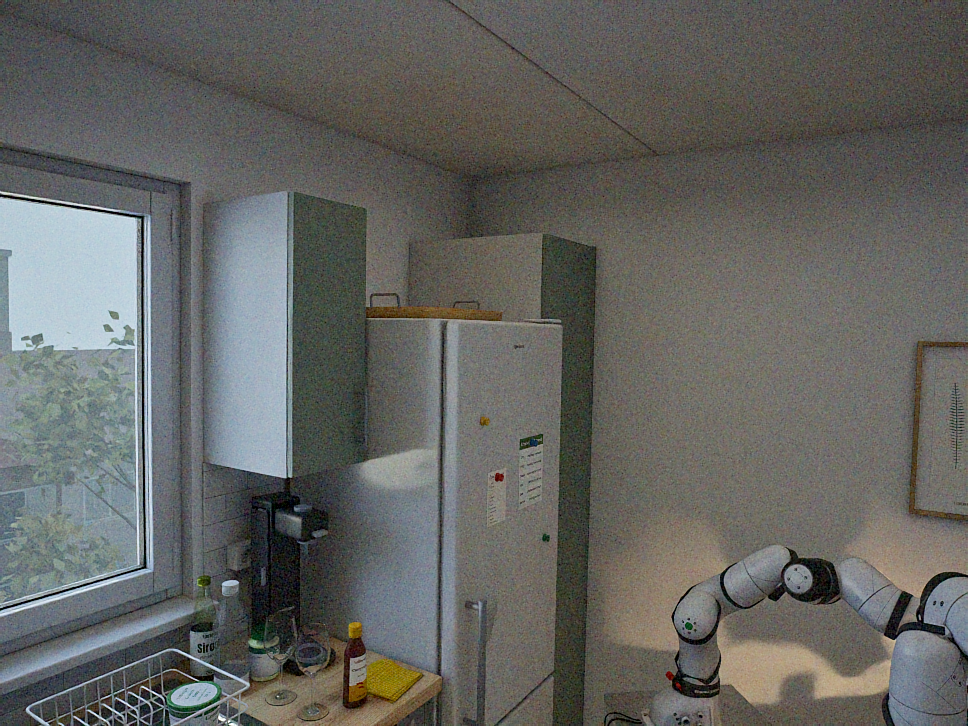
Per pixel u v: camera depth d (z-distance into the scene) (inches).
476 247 93.75
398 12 53.90
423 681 67.54
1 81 54.20
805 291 86.17
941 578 44.14
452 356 67.20
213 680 66.68
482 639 68.03
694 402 94.33
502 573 75.42
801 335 86.59
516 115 79.49
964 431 77.13
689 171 93.66
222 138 72.35
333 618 77.42
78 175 61.51
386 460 72.29
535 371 80.09
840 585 63.42
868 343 82.47
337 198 87.30
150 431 68.00
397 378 71.11
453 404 67.31
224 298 69.20
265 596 71.76
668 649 97.35
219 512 73.56
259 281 66.18
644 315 97.85
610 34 57.21
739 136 85.79
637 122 81.15
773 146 87.64
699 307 93.55
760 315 89.24
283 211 64.03
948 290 77.77
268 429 66.13
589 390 101.36
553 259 89.47
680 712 72.34
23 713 57.10
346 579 76.08
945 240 77.76
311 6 53.01
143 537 69.03
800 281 86.45
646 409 98.12
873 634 83.00
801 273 86.35
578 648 102.08
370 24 56.12
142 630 63.58
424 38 58.73
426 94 72.86
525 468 78.93
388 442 72.05
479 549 71.08
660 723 72.82
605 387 101.46
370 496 73.70
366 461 73.85
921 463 79.56
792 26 54.68
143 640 63.54
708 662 72.45
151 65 65.12
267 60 63.97
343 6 52.97
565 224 104.17
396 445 71.47
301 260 64.47
